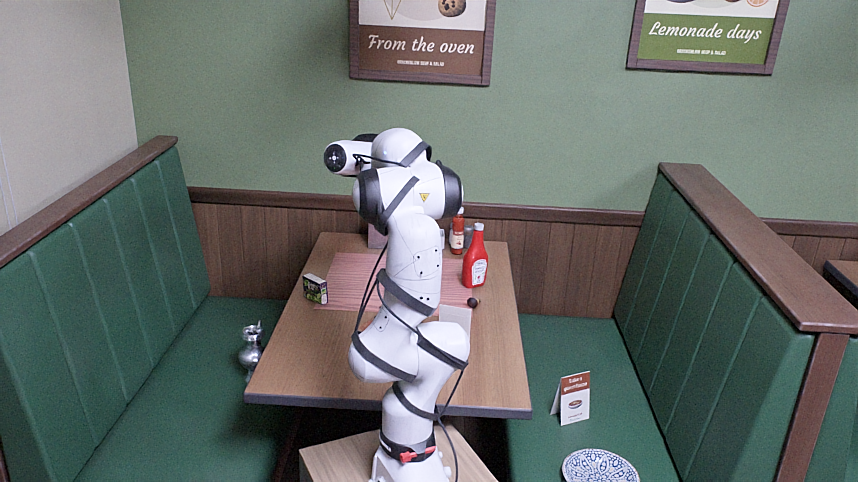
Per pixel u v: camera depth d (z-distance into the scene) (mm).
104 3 2307
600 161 2558
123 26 2437
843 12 2333
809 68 2405
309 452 1688
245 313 2653
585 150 2544
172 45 2455
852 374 1532
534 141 2538
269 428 2066
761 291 1687
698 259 2065
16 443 1692
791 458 1619
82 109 2203
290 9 2393
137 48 2464
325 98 2506
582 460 1963
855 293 2445
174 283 2462
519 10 2366
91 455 1900
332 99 2507
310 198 2636
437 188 1388
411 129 2538
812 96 2441
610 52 2408
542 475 1923
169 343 2392
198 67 2481
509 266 2465
